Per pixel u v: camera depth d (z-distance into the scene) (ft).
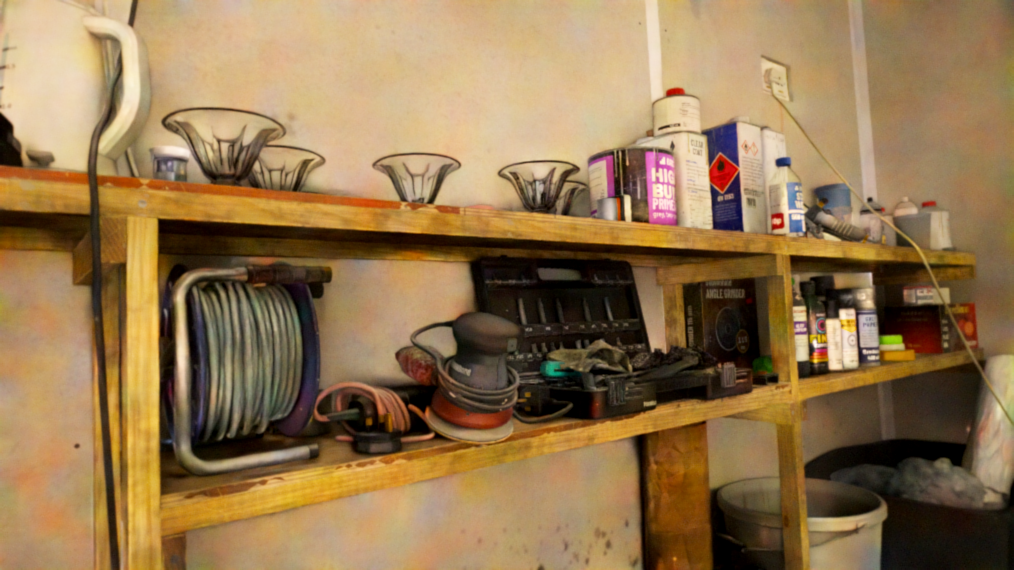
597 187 4.209
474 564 3.988
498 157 4.348
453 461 2.716
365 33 3.800
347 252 3.536
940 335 6.330
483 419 2.770
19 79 2.366
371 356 3.670
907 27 7.505
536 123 4.584
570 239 3.228
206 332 2.375
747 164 5.017
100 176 2.002
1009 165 6.730
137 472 2.003
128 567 1.980
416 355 3.153
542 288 4.289
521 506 4.246
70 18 2.482
